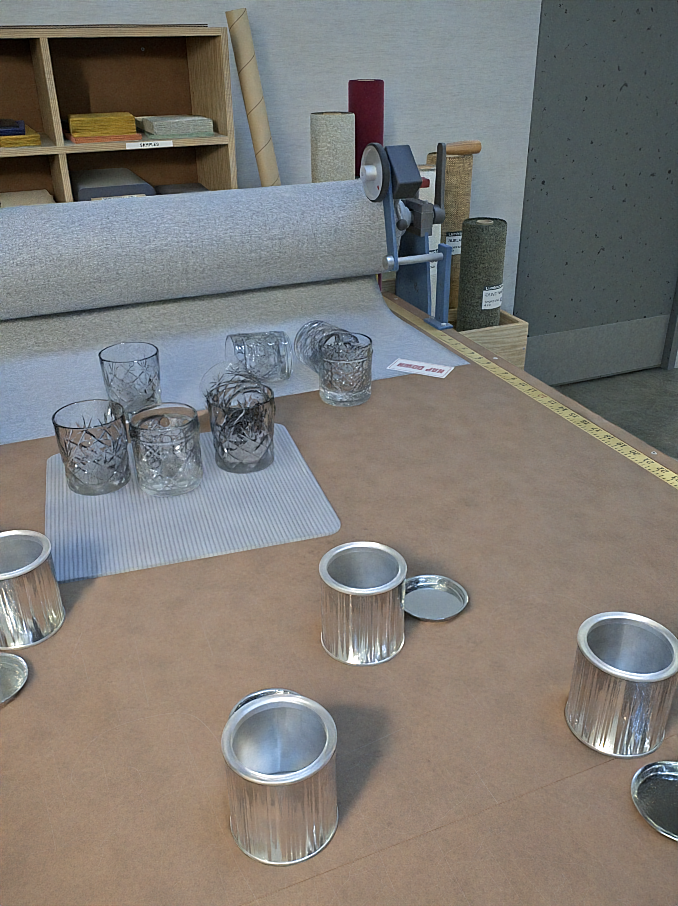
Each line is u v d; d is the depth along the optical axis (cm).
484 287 232.3
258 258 139.4
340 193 143.0
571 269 328.7
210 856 53.6
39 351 137.0
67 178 202.2
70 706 65.8
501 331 236.5
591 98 298.5
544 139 298.2
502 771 59.5
